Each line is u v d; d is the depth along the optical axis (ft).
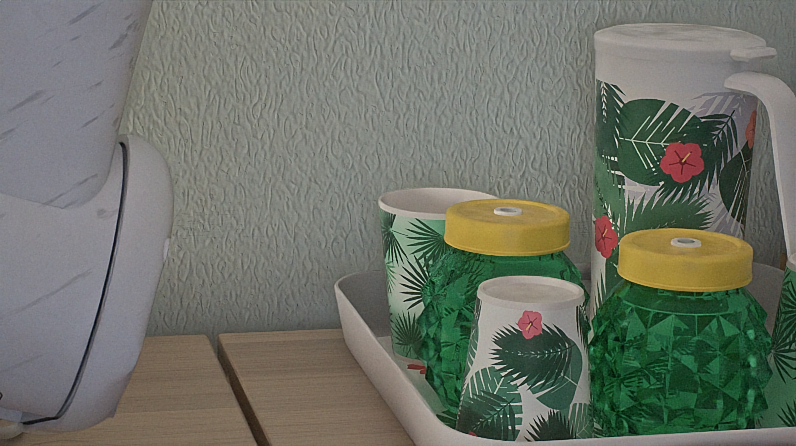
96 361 1.734
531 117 4.512
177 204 4.360
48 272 1.709
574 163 4.565
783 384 3.663
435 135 4.466
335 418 3.793
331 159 4.421
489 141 4.501
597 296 4.192
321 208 4.443
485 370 3.370
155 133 4.309
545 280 3.495
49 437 3.641
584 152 4.564
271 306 4.470
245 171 4.379
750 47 3.984
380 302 4.343
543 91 4.503
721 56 3.944
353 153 4.430
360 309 4.313
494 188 4.532
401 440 3.676
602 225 4.139
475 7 4.416
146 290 1.734
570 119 4.536
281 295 4.470
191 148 4.337
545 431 3.349
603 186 4.118
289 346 4.271
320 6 4.330
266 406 3.855
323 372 4.088
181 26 4.266
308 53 4.349
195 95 4.311
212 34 4.287
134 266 1.727
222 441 3.644
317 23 4.338
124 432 3.680
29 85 1.694
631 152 4.032
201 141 4.339
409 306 4.076
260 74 4.334
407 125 4.445
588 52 4.507
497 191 4.535
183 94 4.304
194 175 4.353
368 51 4.381
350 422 3.772
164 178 1.796
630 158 4.036
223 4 4.277
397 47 4.395
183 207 4.365
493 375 3.358
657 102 3.975
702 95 3.961
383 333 4.336
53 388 1.761
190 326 4.435
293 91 4.362
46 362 1.737
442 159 4.484
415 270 4.039
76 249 1.720
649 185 4.026
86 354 1.747
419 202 4.242
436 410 3.818
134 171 1.773
